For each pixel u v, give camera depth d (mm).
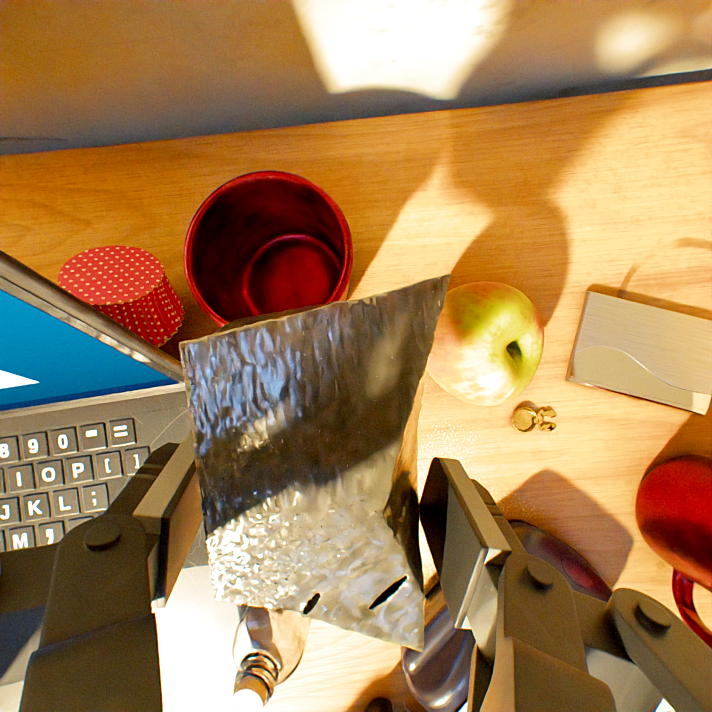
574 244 276
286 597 86
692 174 275
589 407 272
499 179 279
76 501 263
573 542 269
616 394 271
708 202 274
